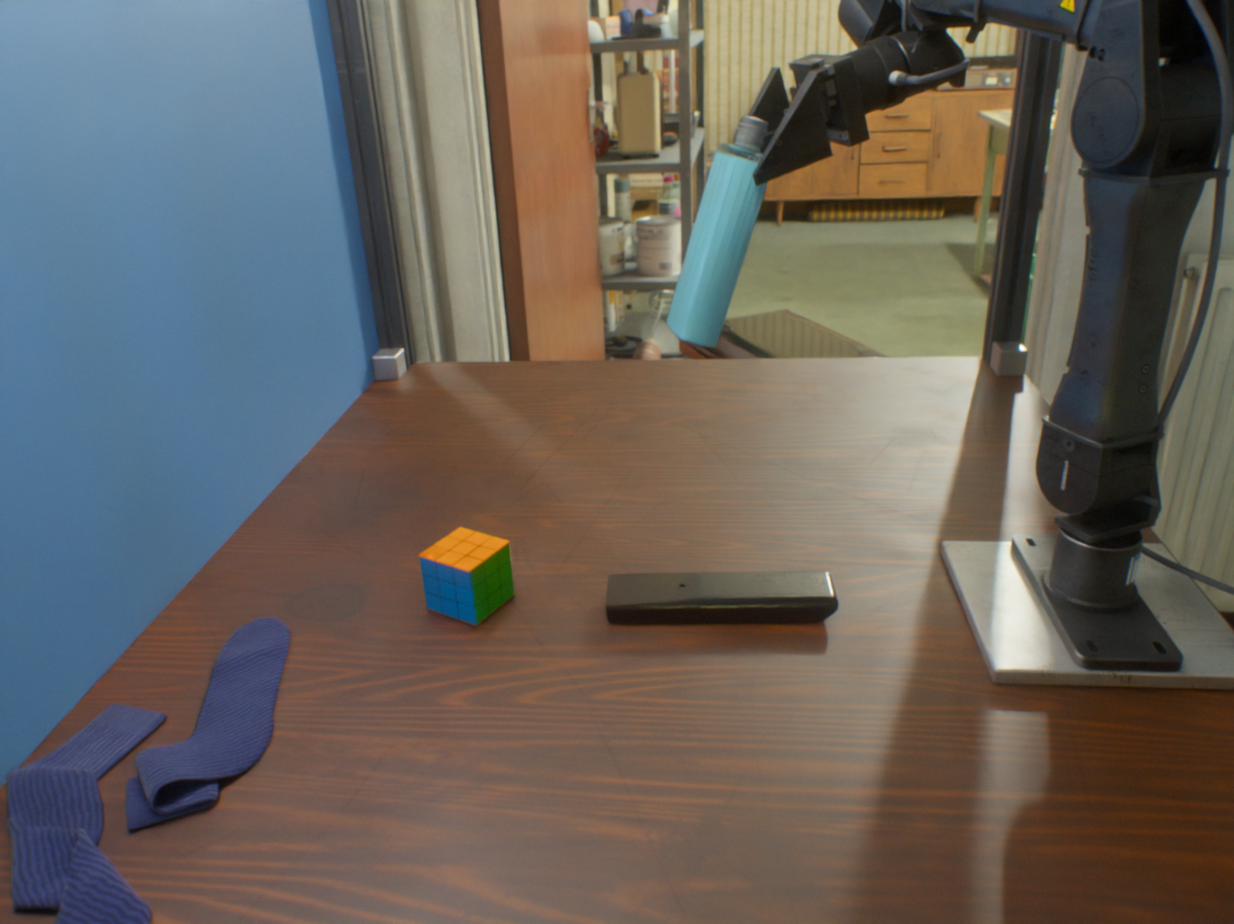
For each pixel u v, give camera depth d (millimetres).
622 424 1213
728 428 1186
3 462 677
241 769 674
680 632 805
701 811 625
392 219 1366
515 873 587
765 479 1055
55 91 728
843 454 1103
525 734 700
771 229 5811
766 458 1103
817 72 802
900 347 3757
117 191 804
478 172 1797
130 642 824
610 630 812
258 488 1053
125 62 814
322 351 1222
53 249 727
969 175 5542
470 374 1409
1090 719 685
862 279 4687
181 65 899
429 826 624
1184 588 804
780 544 927
